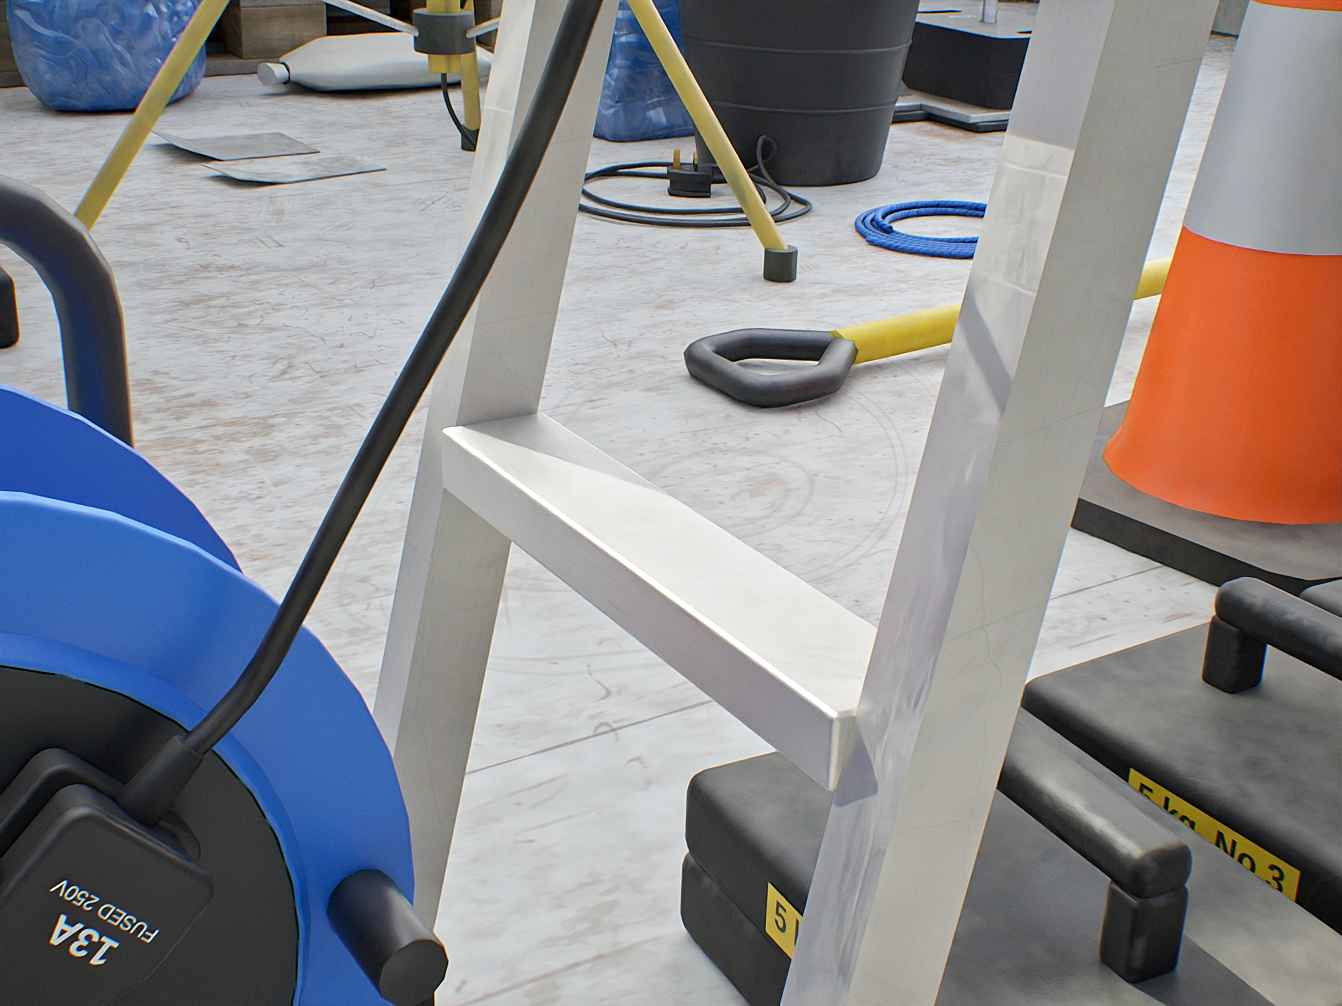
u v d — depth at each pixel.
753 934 0.698
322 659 0.448
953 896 0.440
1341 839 0.698
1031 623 0.422
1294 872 0.697
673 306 1.650
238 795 0.441
